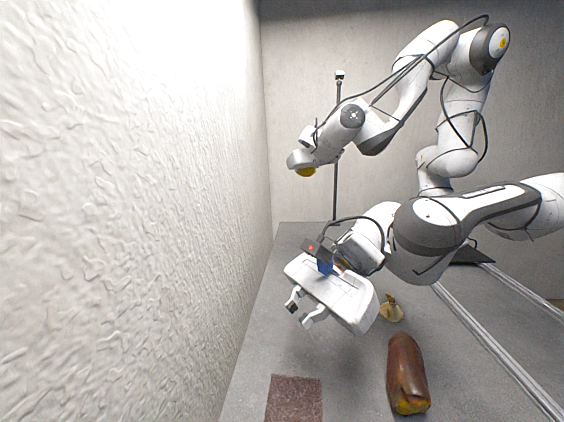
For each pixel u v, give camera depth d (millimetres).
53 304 205
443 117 713
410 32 1151
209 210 542
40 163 196
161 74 363
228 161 681
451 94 692
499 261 1500
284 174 1449
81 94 232
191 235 455
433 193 764
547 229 369
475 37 561
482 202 324
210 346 540
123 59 287
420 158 813
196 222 476
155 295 344
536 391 351
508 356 409
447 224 292
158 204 353
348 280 355
